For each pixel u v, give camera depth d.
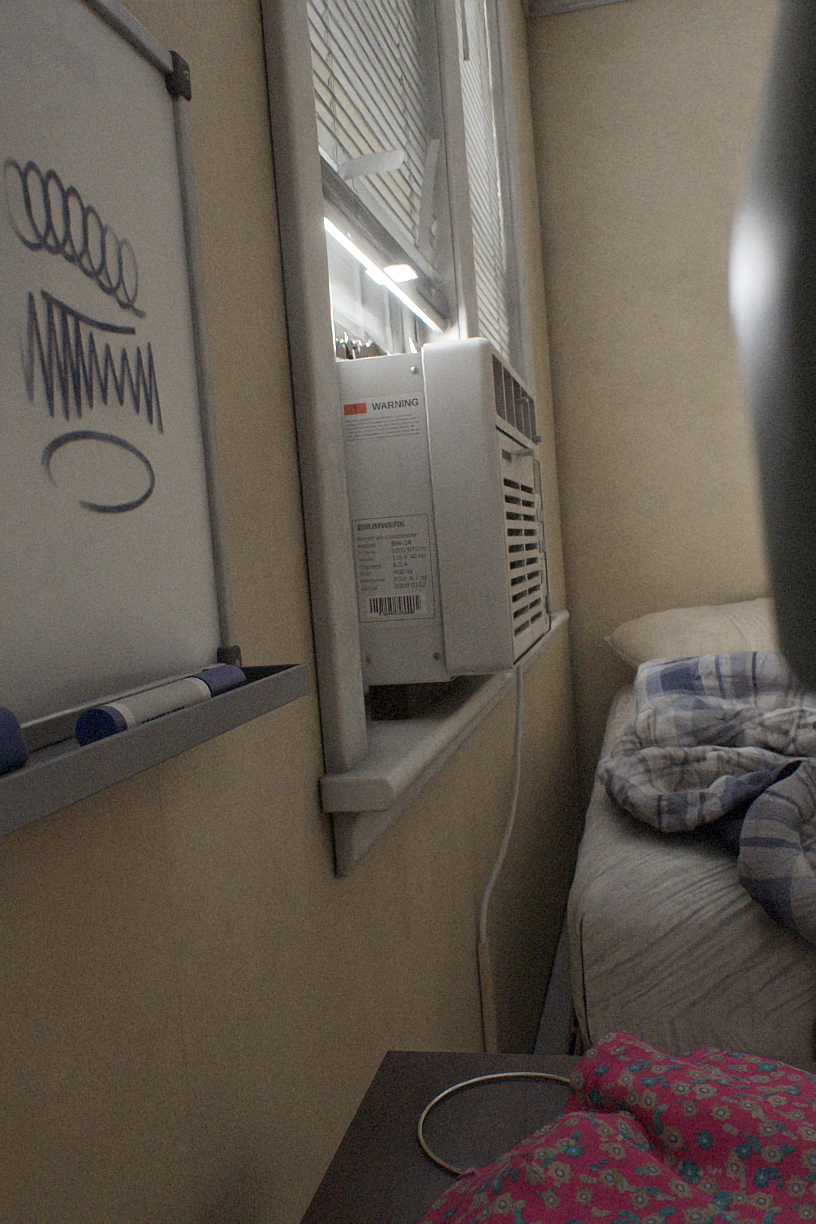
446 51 1.523
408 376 0.992
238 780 0.645
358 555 1.016
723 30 2.929
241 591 0.669
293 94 0.777
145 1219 0.501
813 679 0.072
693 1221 0.416
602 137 3.022
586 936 1.262
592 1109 0.531
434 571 1.000
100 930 0.479
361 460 1.008
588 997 1.269
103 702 0.464
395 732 0.967
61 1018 0.444
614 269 3.043
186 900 0.566
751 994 1.201
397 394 0.995
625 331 3.050
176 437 0.565
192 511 0.579
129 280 0.523
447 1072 0.598
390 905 0.973
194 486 0.584
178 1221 0.533
